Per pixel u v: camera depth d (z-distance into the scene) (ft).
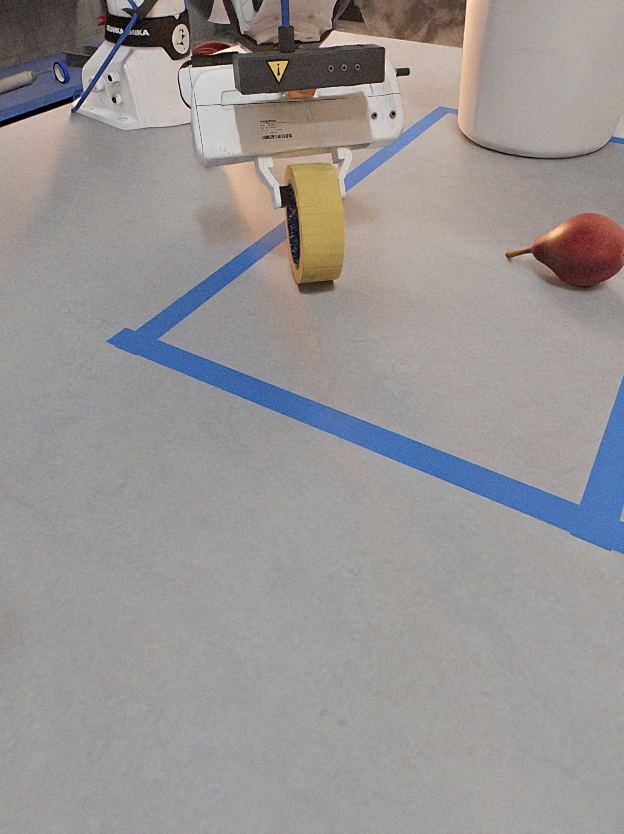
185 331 1.791
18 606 1.143
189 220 2.318
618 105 2.684
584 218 1.857
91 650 1.082
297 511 1.310
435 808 0.907
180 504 1.322
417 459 1.422
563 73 2.497
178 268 2.056
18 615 1.130
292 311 1.871
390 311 1.874
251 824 0.891
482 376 1.647
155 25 2.812
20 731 0.982
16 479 1.371
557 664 1.068
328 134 1.850
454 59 4.089
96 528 1.274
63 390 1.595
